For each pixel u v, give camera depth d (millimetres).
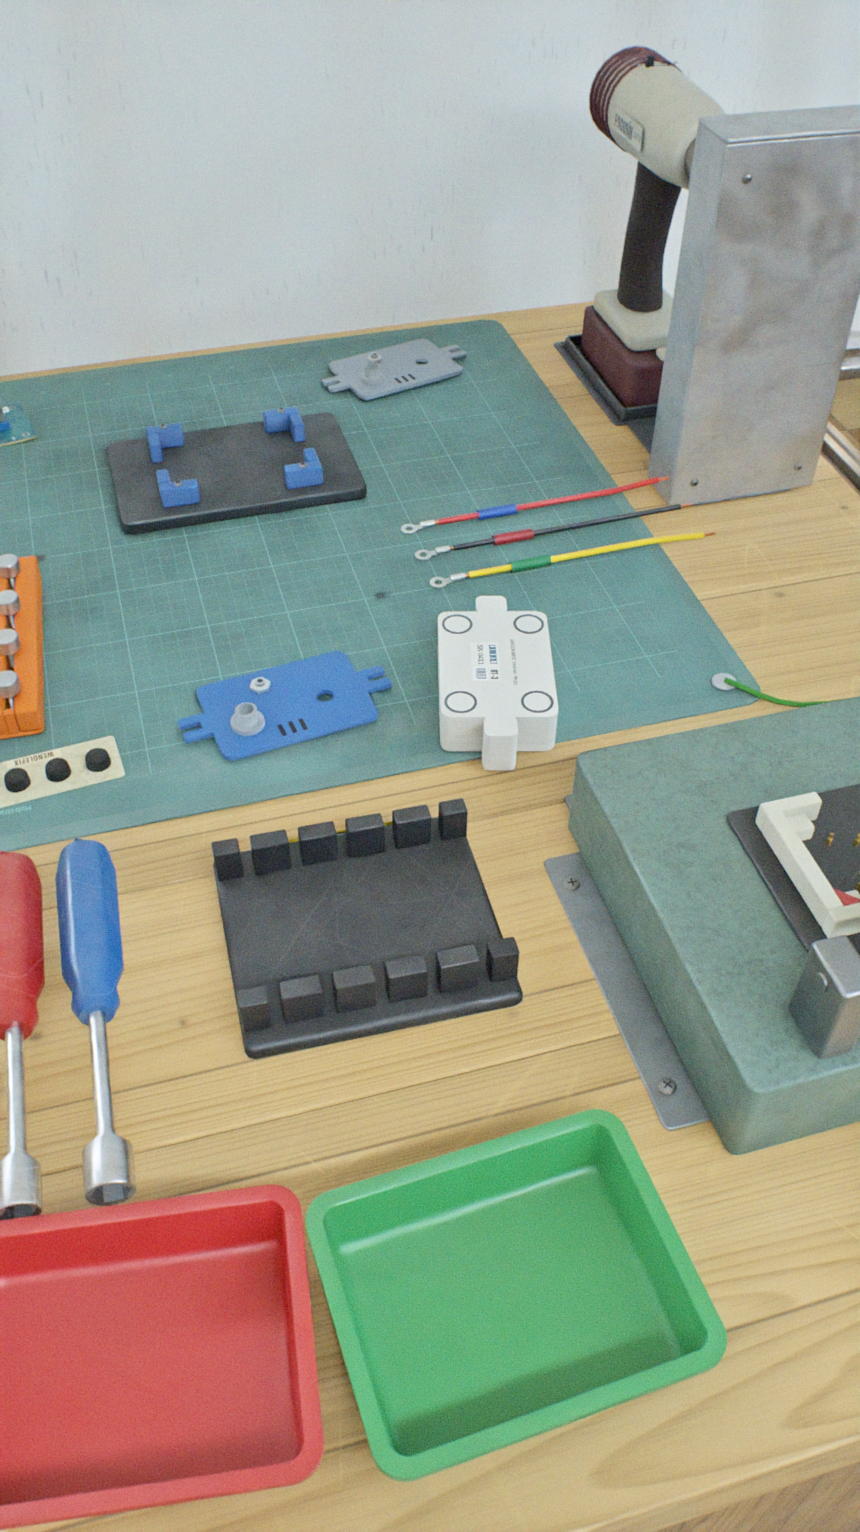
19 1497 434
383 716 722
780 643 774
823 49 1054
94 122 947
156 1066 562
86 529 852
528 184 1066
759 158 714
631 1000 586
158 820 665
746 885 567
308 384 995
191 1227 487
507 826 665
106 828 660
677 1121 542
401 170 1032
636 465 918
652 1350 472
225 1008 584
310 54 960
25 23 888
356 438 937
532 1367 468
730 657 761
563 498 833
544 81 1011
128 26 903
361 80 979
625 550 838
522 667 712
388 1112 546
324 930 604
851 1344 477
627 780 613
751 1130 514
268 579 813
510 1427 426
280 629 777
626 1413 459
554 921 621
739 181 721
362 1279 491
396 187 1041
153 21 905
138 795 677
